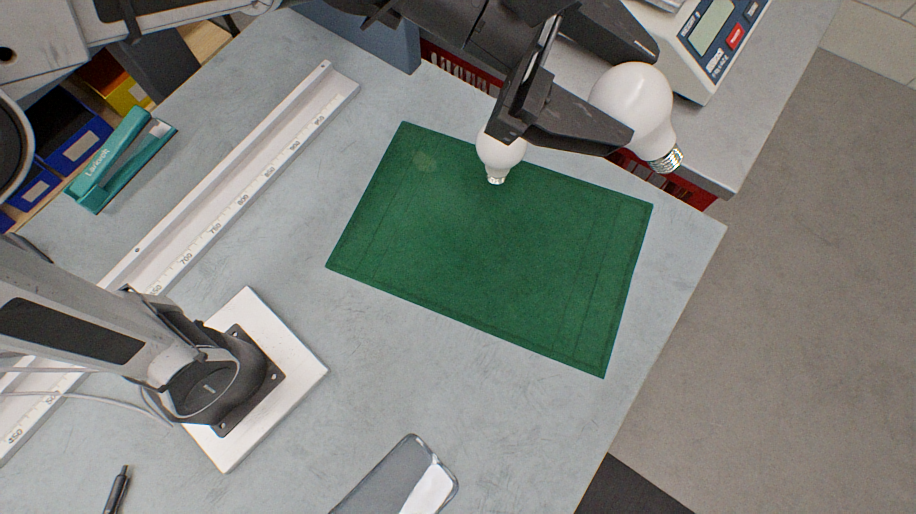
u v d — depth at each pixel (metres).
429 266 0.574
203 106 0.667
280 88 0.677
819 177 1.642
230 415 0.499
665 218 0.598
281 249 0.587
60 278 0.267
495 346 0.541
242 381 0.467
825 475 1.304
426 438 0.506
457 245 0.584
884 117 1.730
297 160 0.633
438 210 0.602
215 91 0.676
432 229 0.592
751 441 1.337
